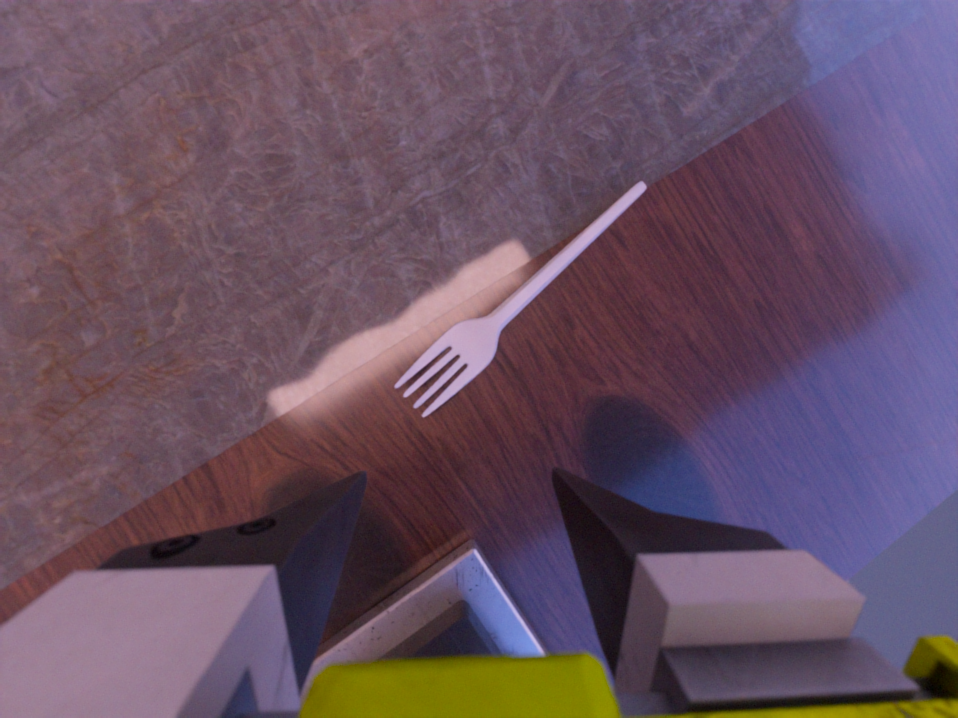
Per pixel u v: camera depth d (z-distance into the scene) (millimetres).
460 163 220
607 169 231
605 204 230
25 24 193
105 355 196
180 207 201
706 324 238
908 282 257
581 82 229
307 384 208
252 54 206
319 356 209
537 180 225
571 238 228
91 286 195
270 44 208
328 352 209
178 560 68
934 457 258
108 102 197
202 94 203
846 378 250
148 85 200
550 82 227
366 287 212
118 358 196
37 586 191
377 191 214
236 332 204
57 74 195
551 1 228
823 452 248
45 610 55
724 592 60
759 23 245
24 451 191
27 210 192
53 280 193
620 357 231
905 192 258
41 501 191
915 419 257
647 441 233
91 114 196
